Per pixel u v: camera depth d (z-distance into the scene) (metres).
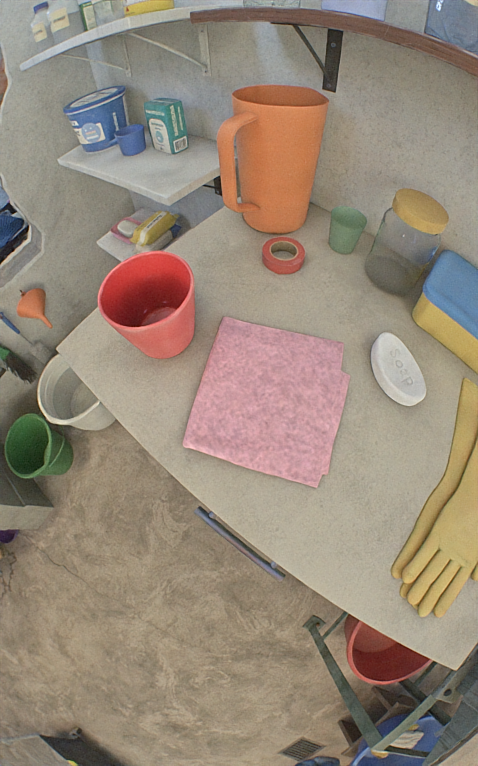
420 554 0.264
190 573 0.937
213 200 0.674
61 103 0.474
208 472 0.325
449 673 0.247
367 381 0.360
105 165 0.489
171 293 0.377
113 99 0.417
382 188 0.381
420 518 0.291
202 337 0.388
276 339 0.377
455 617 0.237
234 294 0.413
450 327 0.340
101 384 0.367
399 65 0.198
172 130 0.432
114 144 0.517
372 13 0.113
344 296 0.409
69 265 0.895
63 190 0.690
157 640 0.827
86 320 0.406
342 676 0.458
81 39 0.186
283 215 0.418
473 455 0.305
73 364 0.380
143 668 0.771
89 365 0.378
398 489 0.309
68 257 0.871
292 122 0.271
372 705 0.658
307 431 0.331
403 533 0.289
